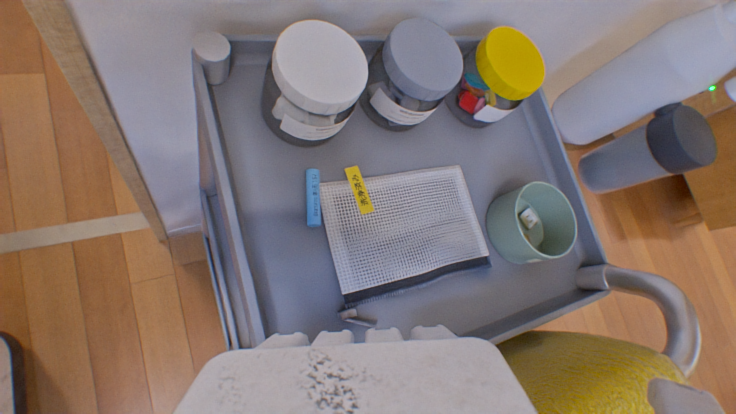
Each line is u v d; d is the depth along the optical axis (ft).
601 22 1.614
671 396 0.371
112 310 2.766
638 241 5.064
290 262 0.937
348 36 0.893
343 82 0.855
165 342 2.835
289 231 0.955
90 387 2.610
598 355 0.878
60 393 2.545
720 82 4.299
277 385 0.311
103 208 2.907
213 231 1.722
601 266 1.202
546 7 1.385
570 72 2.062
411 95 0.974
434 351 0.349
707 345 5.042
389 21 1.210
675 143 1.379
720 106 4.363
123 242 2.899
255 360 0.347
